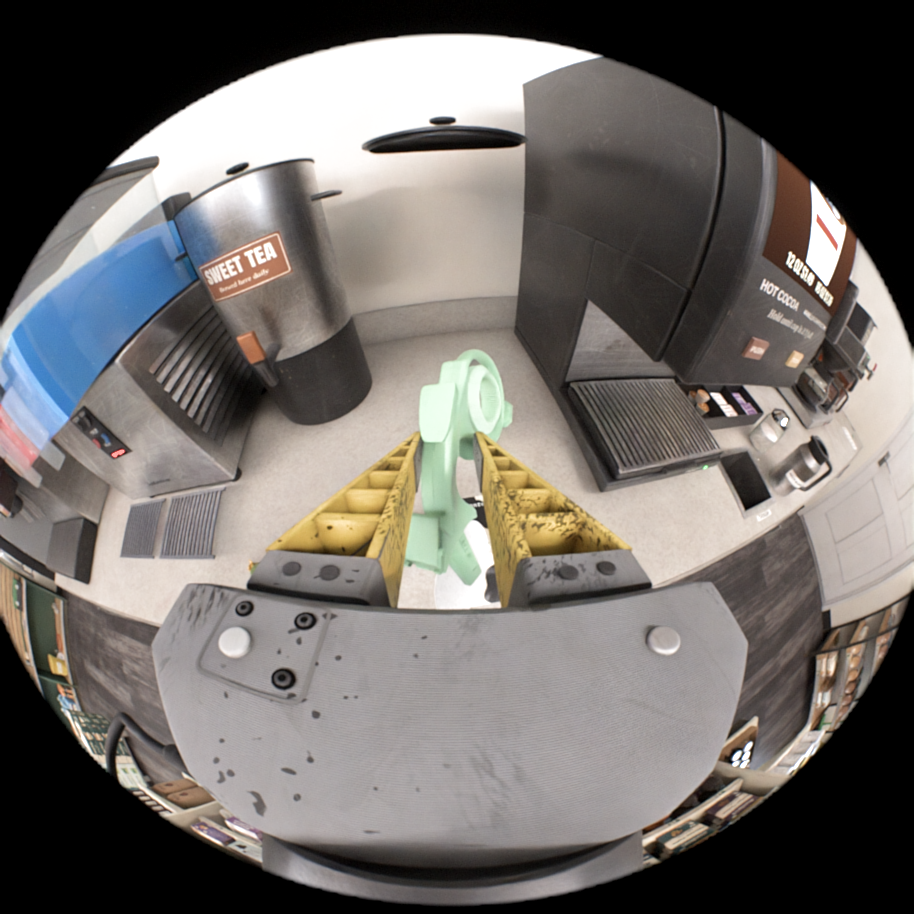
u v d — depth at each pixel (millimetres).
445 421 145
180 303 280
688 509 425
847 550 601
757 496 459
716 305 143
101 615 917
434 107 174
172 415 302
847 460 425
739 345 166
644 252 192
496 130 138
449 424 145
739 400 539
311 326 385
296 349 400
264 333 352
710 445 407
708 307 152
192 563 405
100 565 374
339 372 492
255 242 226
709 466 435
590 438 457
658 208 136
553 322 456
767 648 753
